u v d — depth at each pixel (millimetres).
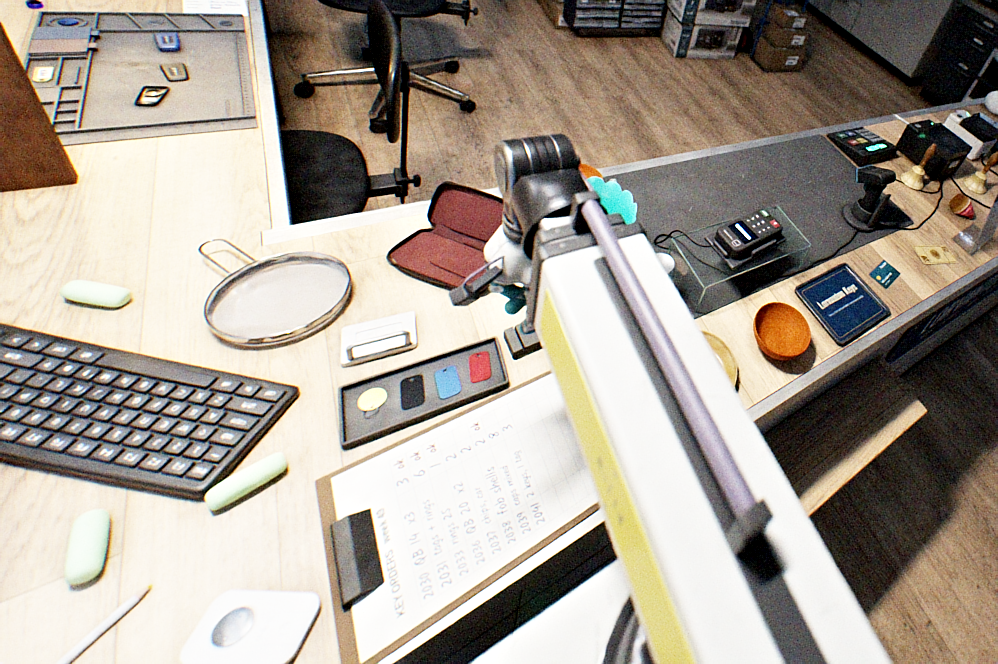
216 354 763
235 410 704
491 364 855
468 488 722
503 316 928
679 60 3631
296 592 609
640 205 1242
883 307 1226
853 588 1487
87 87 1042
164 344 755
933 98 4426
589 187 581
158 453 652
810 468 1160
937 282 1368
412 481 711
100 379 688
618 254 424
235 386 724
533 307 464
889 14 4577
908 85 4609
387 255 937
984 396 2155
